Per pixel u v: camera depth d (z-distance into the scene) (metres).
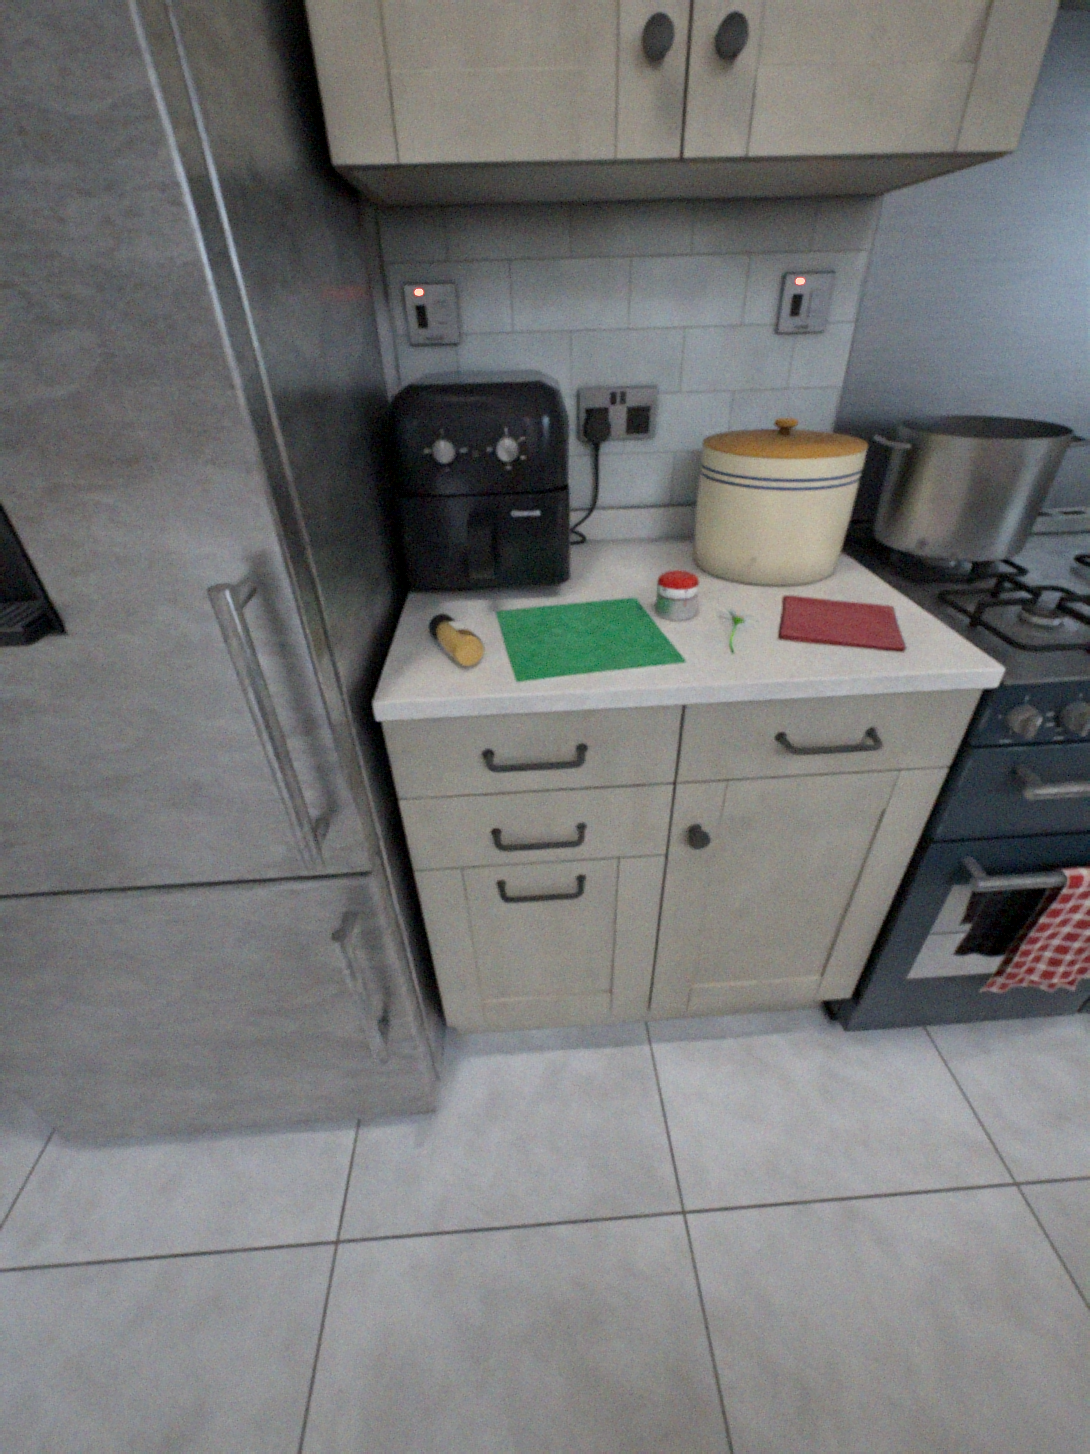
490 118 0.684
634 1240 1.051
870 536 1.268
